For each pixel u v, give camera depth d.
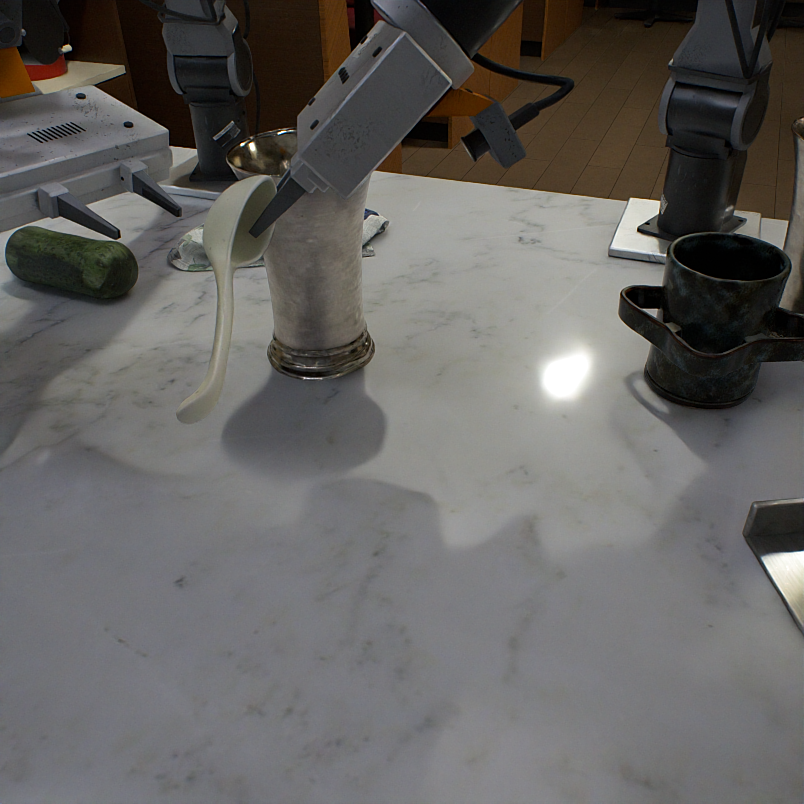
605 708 0.397
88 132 0.489
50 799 0.365
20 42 0.486
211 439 0.577
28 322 0.719
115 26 2.391
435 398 0.613
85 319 0.721
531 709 0.397
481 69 3.743
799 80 4.399
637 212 0.869
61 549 0.491
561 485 0.530
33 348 0.683
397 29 0.410
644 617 0.442
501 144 0.464
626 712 0.395
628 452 0.557
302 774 0.372
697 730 0.386
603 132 3.731
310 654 0.426
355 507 0.517
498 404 0.605
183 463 0.556
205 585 0.466
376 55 0.406
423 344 0.677
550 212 0.899
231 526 0.505
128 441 0.577
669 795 0.361
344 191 0.420
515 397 0.612
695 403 0.591
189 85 0.919
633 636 0.431
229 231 0.437
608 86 4.370
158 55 2.555
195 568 0.477
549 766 0.373
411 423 0.588
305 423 0.590
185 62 0.902
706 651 0.423
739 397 0.589
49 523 0.510
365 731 0.389
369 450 0.563
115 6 2.368
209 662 0.423
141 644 0.433
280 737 0.387
